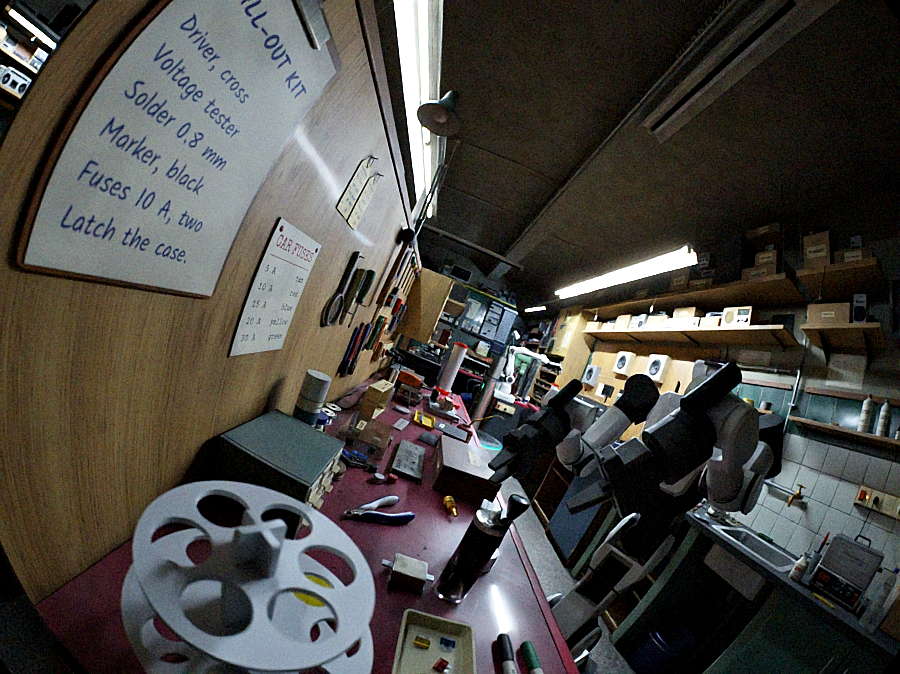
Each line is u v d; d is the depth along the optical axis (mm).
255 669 59
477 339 6797
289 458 392
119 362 165
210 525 123
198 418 307
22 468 56
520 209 3625
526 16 1098
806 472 795
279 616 134
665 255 1878
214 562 101
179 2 62
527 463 574
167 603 62
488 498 711
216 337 305
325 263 542
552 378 4746
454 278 6742
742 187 1415
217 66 131
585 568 1640
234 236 265
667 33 787
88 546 112
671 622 906
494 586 411
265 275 360
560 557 1895
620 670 773
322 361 756
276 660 68
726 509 359
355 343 1004
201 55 111
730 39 482
